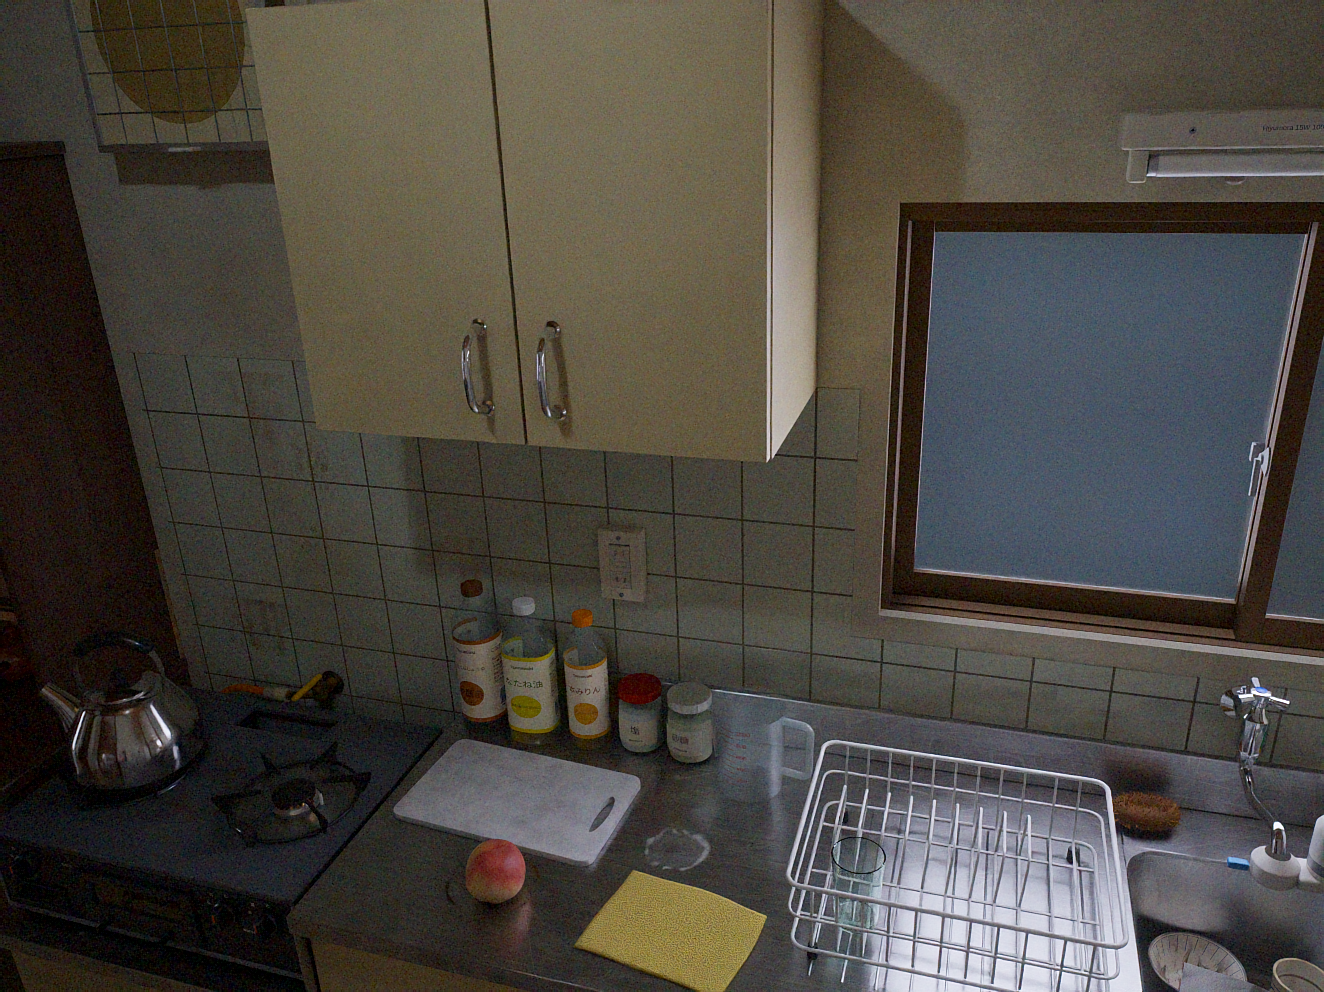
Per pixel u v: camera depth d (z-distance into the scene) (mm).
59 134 1683
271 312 1687
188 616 2008
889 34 1263
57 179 1686
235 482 1839
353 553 1818
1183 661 1443
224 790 1651
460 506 1711
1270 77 1163
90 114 1528
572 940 1318
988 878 1391
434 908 1378
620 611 1692
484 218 1167
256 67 1183
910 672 1573
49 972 1660
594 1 1044
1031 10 1209
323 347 1297
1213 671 1435
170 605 2001
